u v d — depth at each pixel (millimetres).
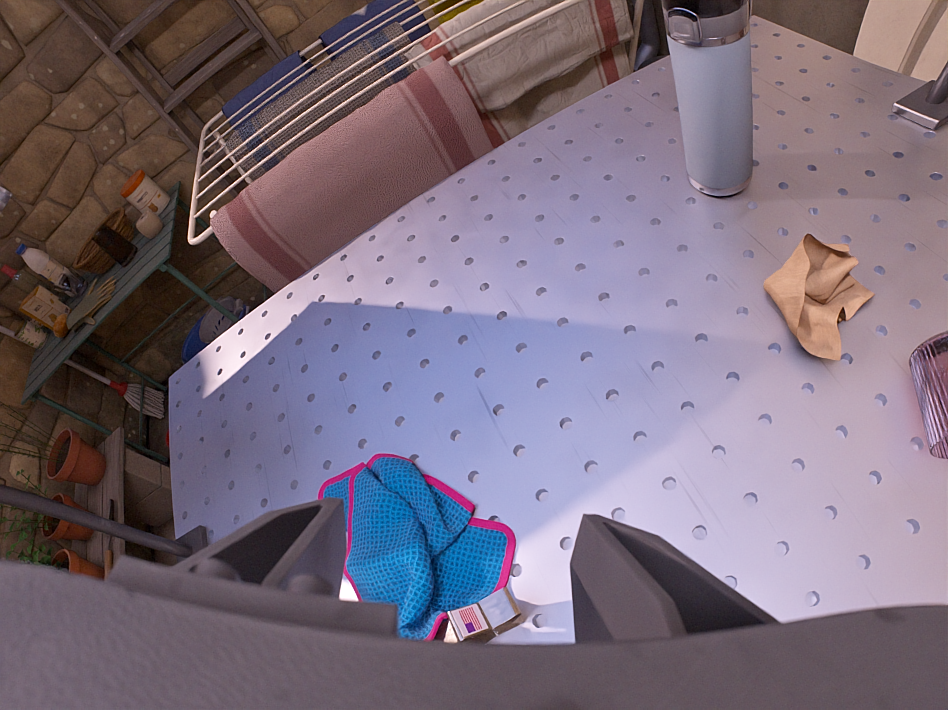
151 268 1294
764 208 498
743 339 445
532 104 997
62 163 1341
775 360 423
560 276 564
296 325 707
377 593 437
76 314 1349
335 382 623
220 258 1910
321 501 90
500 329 562
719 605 71
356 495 498
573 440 469
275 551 81
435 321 604
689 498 401
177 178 1585
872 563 310
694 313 478
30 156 1272
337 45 1004
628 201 588
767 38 626
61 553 1169
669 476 417
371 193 756
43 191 1372
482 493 479
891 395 359
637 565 70
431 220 696
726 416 420
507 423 504
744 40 360
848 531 330
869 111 496
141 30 1174
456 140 743
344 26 991
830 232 452
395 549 435
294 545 68
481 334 569
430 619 402
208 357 766
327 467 577
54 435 1571
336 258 743
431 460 518
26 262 1378
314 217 742
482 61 817
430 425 539
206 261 1899
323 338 670
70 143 1305
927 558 294
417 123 699
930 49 676
